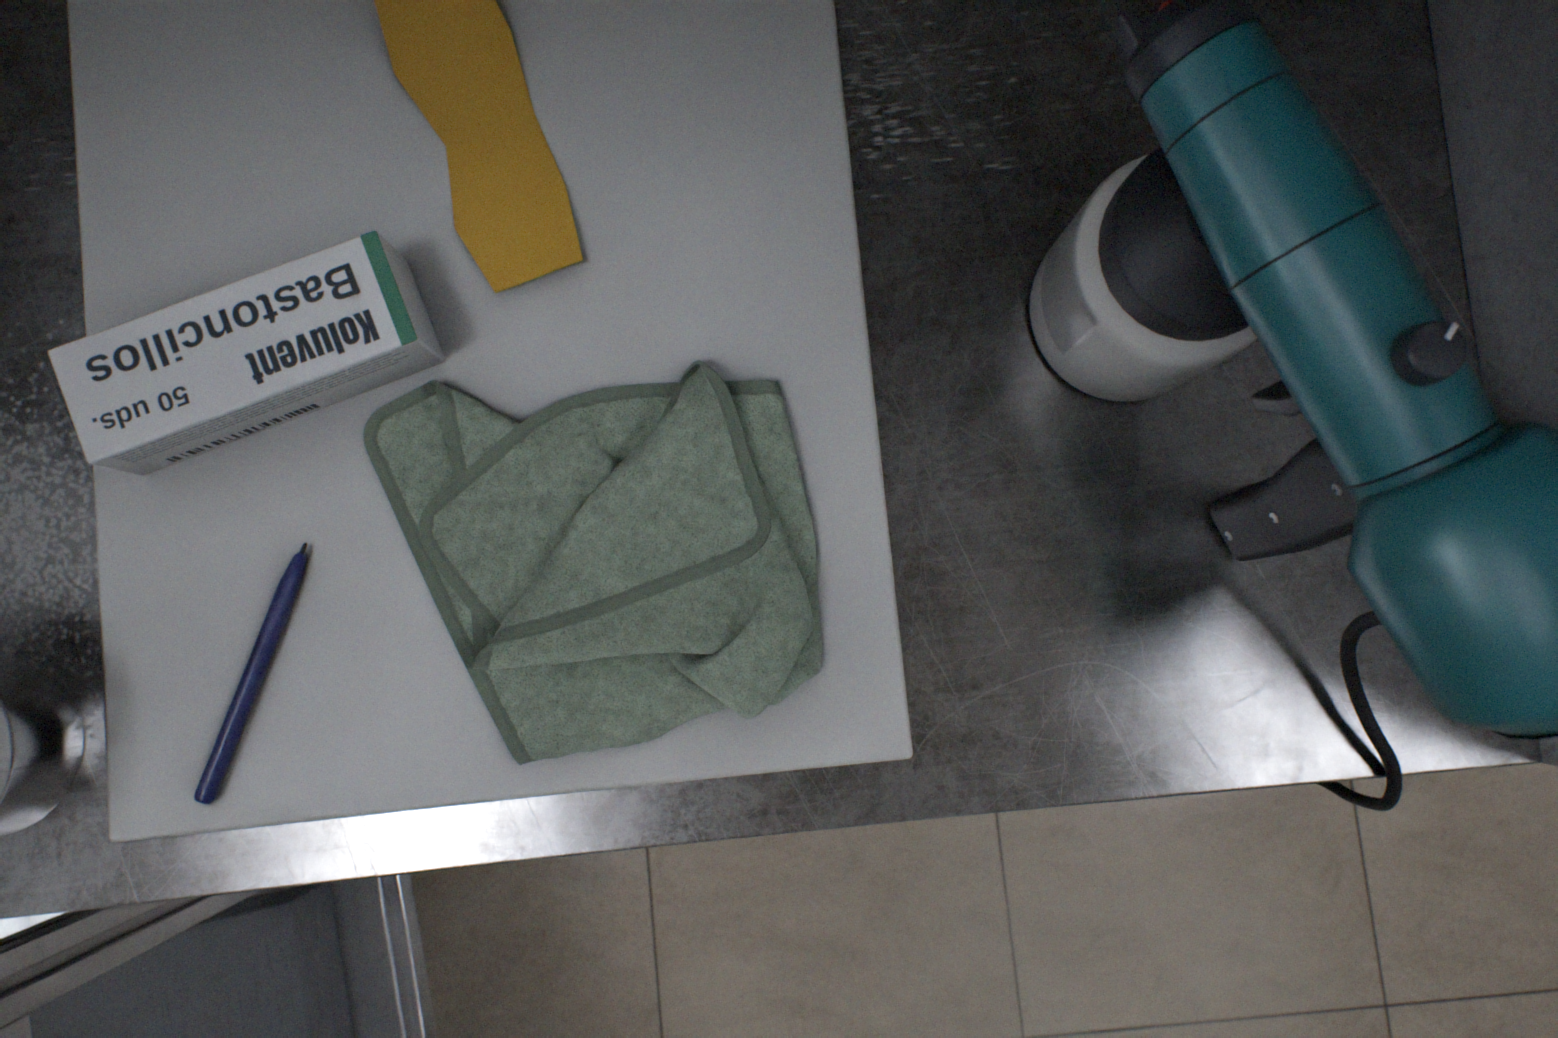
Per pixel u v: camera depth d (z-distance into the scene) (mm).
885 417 582
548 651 545
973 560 575
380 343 527
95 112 583
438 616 560
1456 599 370
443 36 581
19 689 535
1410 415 387
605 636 538
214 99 584
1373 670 570
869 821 563
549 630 528
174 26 587
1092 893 1341
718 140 582
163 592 561
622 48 586
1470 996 1331
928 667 570
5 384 583
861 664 558
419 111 583
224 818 552
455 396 556
